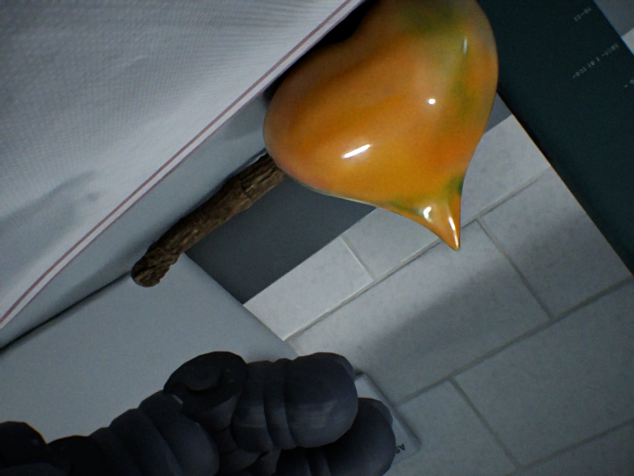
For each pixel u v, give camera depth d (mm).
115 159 127
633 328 498
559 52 297
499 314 528
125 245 295
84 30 70
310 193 526
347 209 521
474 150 202
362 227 543
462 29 173
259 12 105
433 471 589
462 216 514
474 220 512
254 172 316
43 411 313
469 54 176
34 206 118
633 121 298
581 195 311
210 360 92
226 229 560
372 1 186
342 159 182
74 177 119
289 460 96
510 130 484
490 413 555
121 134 114
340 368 89
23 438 65
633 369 507
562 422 538
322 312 578
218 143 223
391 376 575
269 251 553
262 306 595
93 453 81
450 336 546
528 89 301
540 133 305
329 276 565
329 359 90
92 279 325
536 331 523
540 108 301
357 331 572
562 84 299
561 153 304
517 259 511
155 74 98
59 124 90
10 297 180
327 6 130
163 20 82
